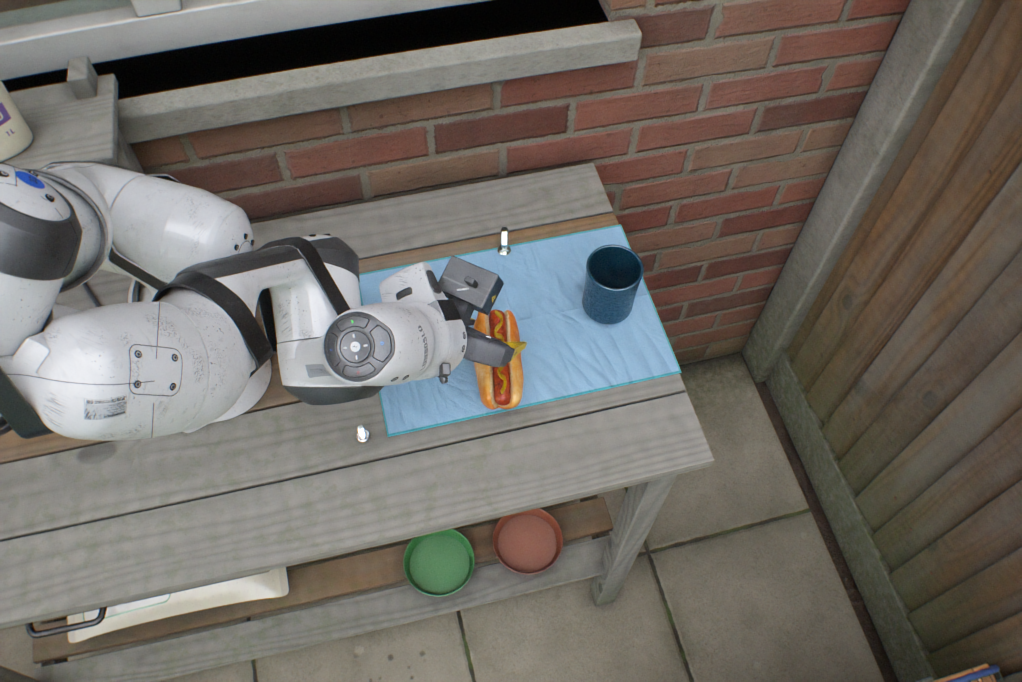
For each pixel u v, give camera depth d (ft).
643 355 3.974
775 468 6.700
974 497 4.717
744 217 5.535
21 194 1.769
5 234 1.716
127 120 3.516
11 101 2.992
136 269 2.808
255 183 4.179
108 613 5.039
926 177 4.572
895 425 5.362
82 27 3.505
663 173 4.934
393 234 4.316
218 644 5.179
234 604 5.312
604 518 5.679
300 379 2.900
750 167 5.093
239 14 3.652
